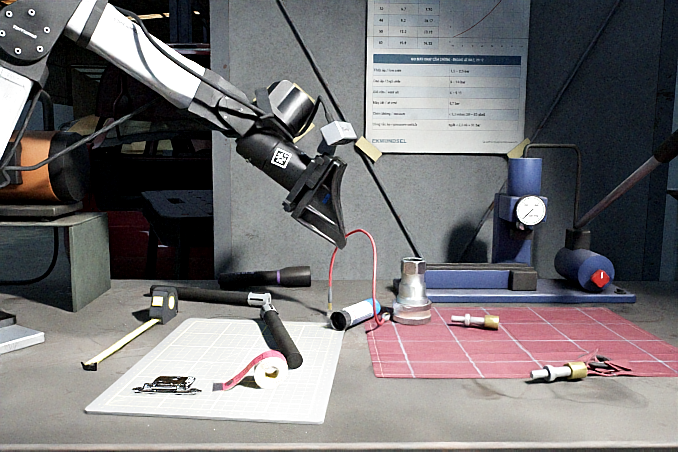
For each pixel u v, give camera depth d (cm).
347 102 114.7
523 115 115.1
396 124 114.8
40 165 78.8
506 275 99.9
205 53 357.7
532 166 96.6
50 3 70.3
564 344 76.7
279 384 61.6
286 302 95.9
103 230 100.1
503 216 100.3
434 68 113.6
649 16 114.1
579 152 103.6
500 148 115.8
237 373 65.5
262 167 86.7
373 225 118.0
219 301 94.4
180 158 395.0
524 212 96.1
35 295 98.7
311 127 114.0
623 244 120.0
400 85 113.8
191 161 397.1
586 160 117.5
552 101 115.8
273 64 113.4
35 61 71.3
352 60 113.7
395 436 52.4
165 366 67.3
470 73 113.9
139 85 403.3
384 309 92.0
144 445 50.5
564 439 52.2
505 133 115.5
